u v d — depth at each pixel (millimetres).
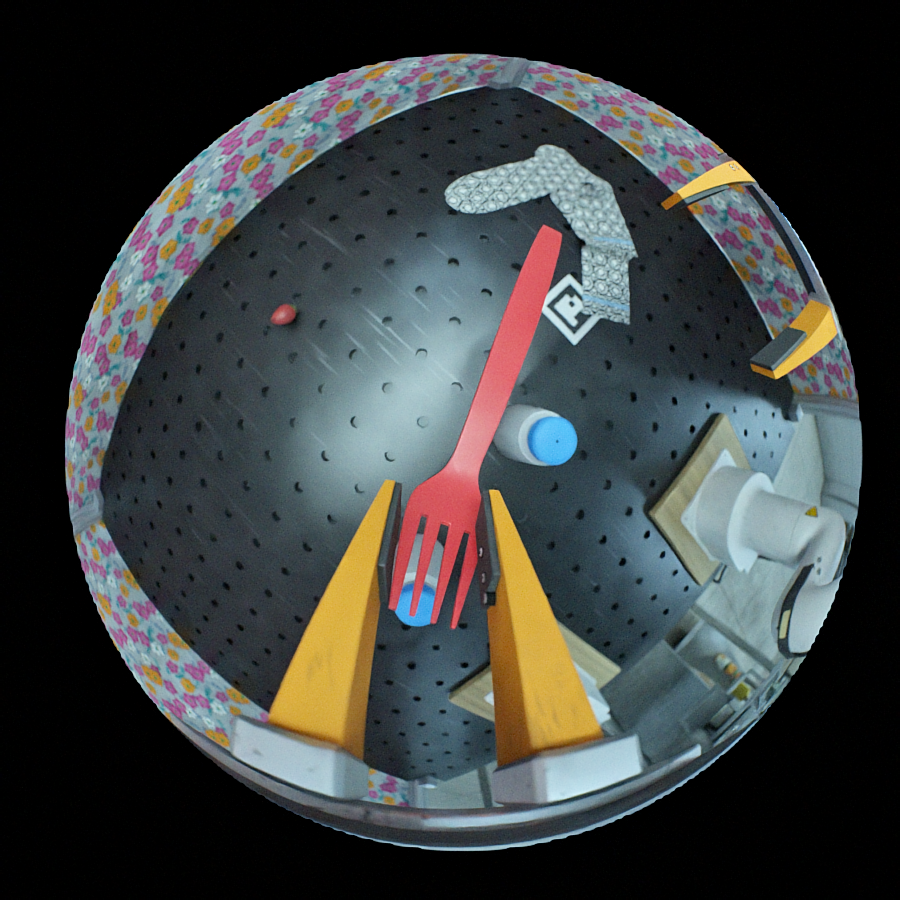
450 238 327
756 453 408
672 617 427
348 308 326
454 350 344
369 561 67
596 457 374
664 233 350
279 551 349
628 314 356
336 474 346
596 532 385
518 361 128
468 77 241
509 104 298
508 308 134
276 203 294
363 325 331
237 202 254
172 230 185
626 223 343
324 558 355
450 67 185
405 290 330
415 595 84
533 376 355
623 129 278
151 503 320
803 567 160
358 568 65
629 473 381
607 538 388
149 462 314
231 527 339
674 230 350
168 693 201
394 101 254
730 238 323
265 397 328
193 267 285
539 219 333
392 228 319
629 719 801
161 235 170
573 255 343
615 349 361
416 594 85
